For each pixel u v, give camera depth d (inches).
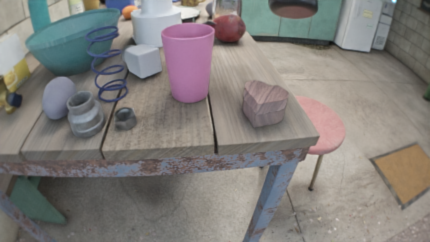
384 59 103.51
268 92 11.62
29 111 12.61
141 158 10.99
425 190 37.25
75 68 15.70
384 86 77.11
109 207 37.28
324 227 34.79
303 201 39.39
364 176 43.12
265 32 98.39
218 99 13.77
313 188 40.79
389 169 43.58
